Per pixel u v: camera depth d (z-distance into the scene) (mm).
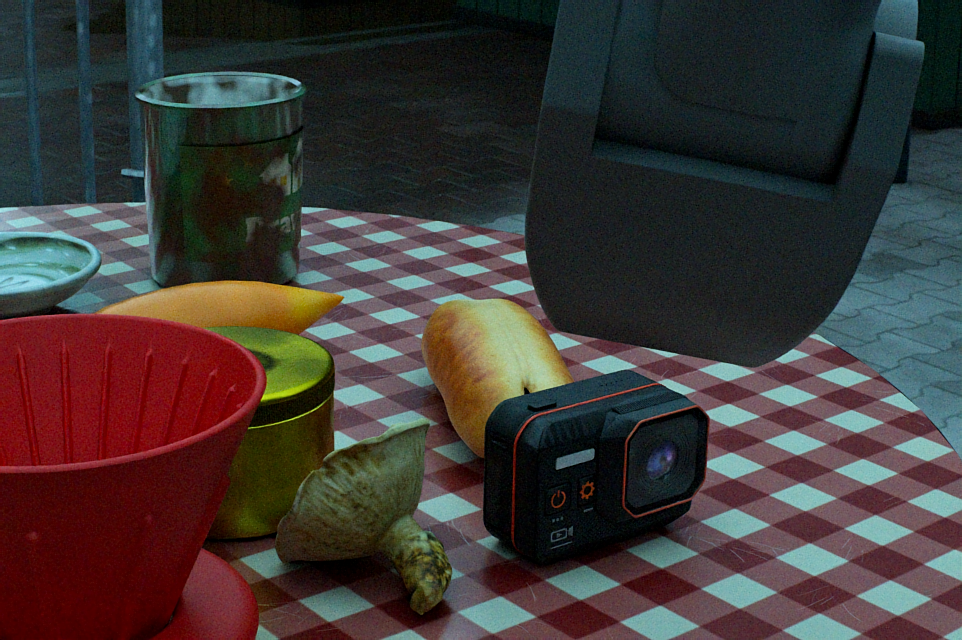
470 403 625
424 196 5020
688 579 554
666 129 398
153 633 474
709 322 449
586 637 518
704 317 447
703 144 401
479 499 609
